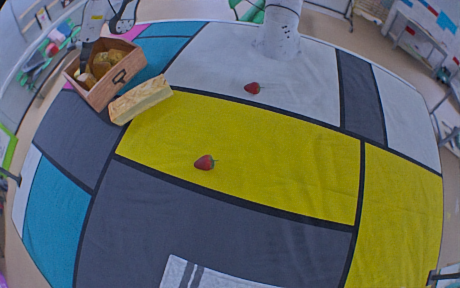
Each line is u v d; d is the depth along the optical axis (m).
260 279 0.325
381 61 2.019
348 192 0.397
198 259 0.342
